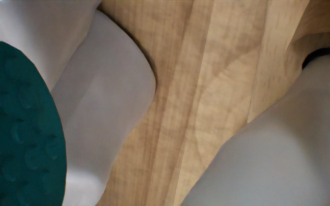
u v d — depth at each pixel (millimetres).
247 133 217
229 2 302
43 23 260
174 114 376
